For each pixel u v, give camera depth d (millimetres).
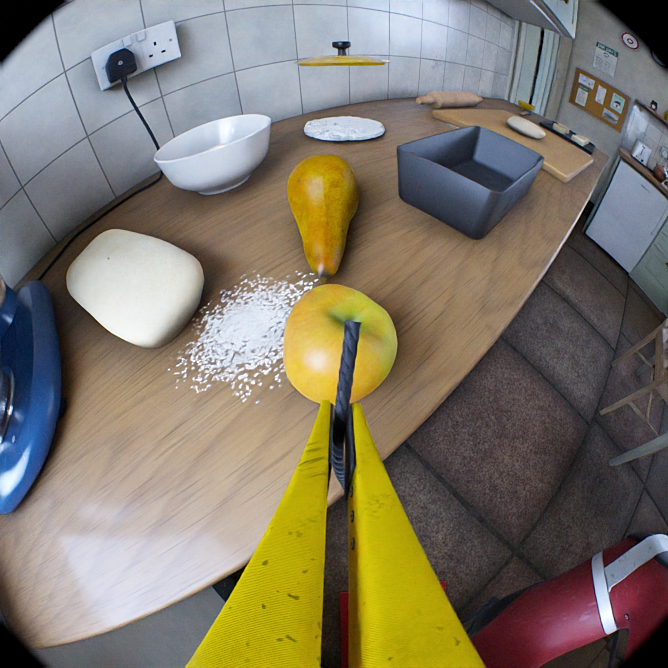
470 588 717
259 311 237
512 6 332
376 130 430
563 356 1185
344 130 416
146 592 120
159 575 130
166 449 180
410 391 197
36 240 315
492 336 217
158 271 201
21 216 260
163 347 224
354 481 80
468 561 781
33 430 150
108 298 189
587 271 1506
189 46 269
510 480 925
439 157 322
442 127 493
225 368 212
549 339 1241
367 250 270
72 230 372
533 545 762
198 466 174
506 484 919
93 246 232
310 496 68
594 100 1039
